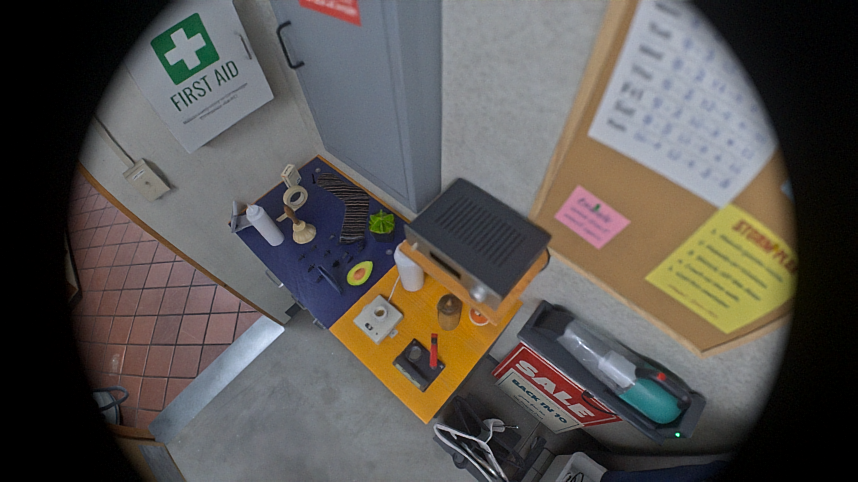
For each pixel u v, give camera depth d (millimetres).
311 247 1071
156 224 937
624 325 694
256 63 786
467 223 637
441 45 501
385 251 1056
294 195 1183
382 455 1530
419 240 634
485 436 1312
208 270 1212
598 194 491
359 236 1073
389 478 1478
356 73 553
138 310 1921
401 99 521
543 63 413
